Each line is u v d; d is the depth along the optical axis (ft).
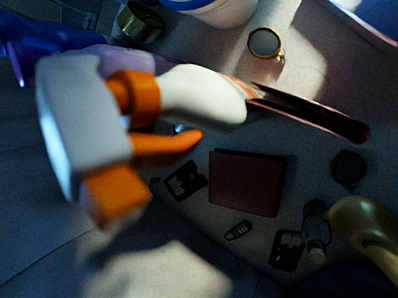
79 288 0.586
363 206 0.570
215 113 0.435
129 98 0.275
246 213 0.935
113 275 0.669
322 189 0.694
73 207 0.906
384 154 0.534
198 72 0.482
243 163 0.824
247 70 0.798
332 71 0.591
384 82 0.502
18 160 0.986
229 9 0.593
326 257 0.709
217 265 0.923
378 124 0.529
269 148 0.812
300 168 0.744
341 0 0.487
